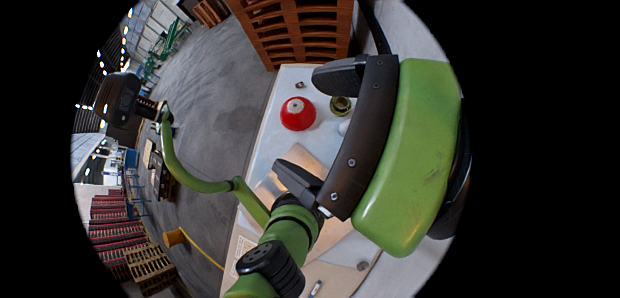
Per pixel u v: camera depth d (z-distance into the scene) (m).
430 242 0.088
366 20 0.511
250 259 0.110
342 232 0.307
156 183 1.839
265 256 0.108
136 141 4.556
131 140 4.237
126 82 0.080
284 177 0.087
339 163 0.051
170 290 1.764
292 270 0.102
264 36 1.062
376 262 0.247
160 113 0.195
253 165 0.478
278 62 1.434
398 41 0.248
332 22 0.631
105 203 2.302
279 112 0.475
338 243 0.315
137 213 3.487
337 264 0.295
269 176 0.430
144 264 1.388
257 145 0.486
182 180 0.172
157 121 0.196
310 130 0.419
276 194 0.410
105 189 3.496
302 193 0.070
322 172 0.367
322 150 0.393
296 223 0.205
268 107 0.497
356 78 0.065
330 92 0.105
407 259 0.130
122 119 0.096
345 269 0.278
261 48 1.220
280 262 0.102
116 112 0.080
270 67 1.579
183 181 0.173
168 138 0.185
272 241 0.147
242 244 0.437
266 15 0.735
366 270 0.244
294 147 0.414
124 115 0.098
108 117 0.071
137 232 2.594
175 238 1.647
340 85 0.084
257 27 0.943
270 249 0.121
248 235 0.437
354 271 0.262
